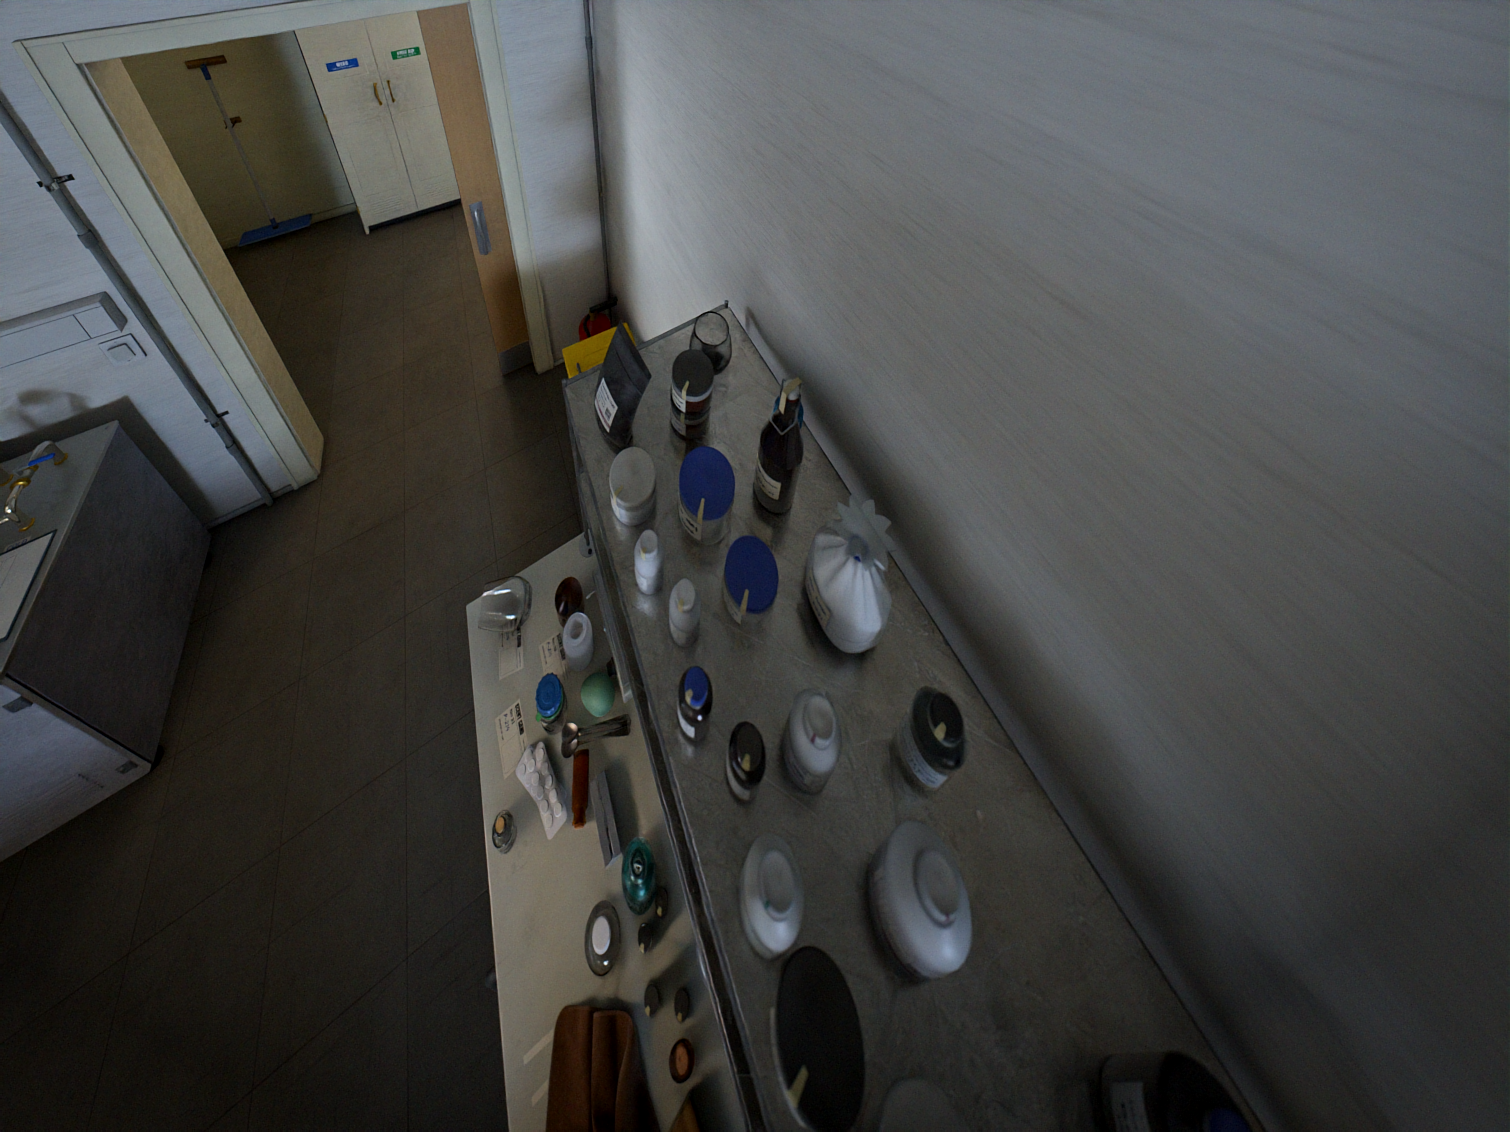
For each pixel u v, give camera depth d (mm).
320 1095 1146
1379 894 381
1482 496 305
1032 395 562
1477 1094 354
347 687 1674
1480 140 283
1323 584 376
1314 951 424
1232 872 470
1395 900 373
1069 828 587
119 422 1719
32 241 1411
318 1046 1192
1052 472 558
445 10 1732
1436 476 319
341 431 2355
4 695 1166
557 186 2183
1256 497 402
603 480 886
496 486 2164
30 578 1285
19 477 1389
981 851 572
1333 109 329
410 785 1507
